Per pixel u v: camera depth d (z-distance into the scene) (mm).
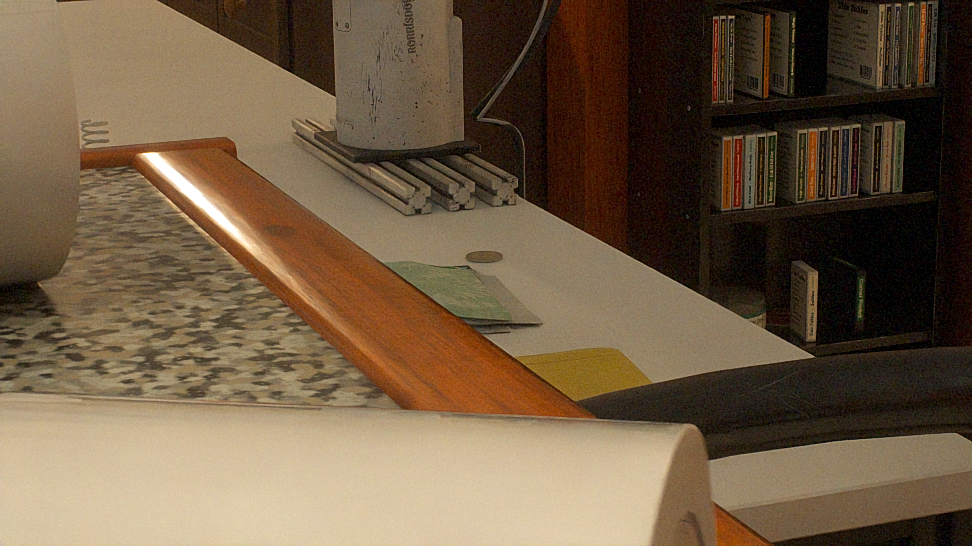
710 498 157
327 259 529
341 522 117
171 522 118
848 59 3043
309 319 483
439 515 117
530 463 123
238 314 493
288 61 3086
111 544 116
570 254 1324
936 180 3045
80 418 132
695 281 2935
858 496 915
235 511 118
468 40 3164
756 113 3165
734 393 672
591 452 125
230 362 456
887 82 2985
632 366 1070
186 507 119
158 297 509
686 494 135
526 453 125
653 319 1176
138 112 1843
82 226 584
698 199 2898
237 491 120
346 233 1388
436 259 1316
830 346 3039
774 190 2954
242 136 1727
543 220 1417
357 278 510
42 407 135
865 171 3022
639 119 3052
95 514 119
